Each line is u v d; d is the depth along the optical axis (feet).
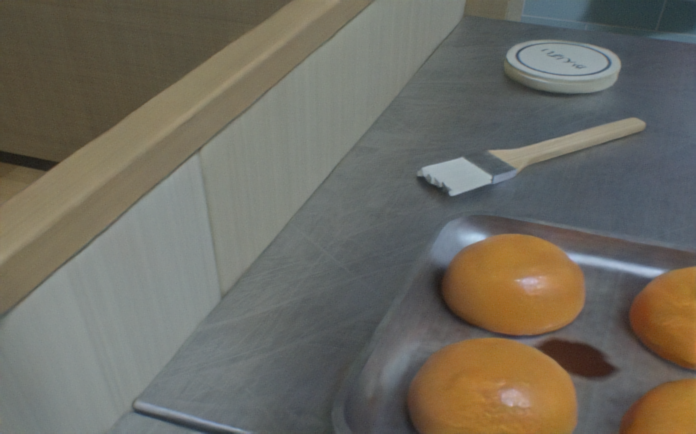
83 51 5.400
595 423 1.188
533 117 2.016
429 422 1.125
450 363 1.148
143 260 1.138
